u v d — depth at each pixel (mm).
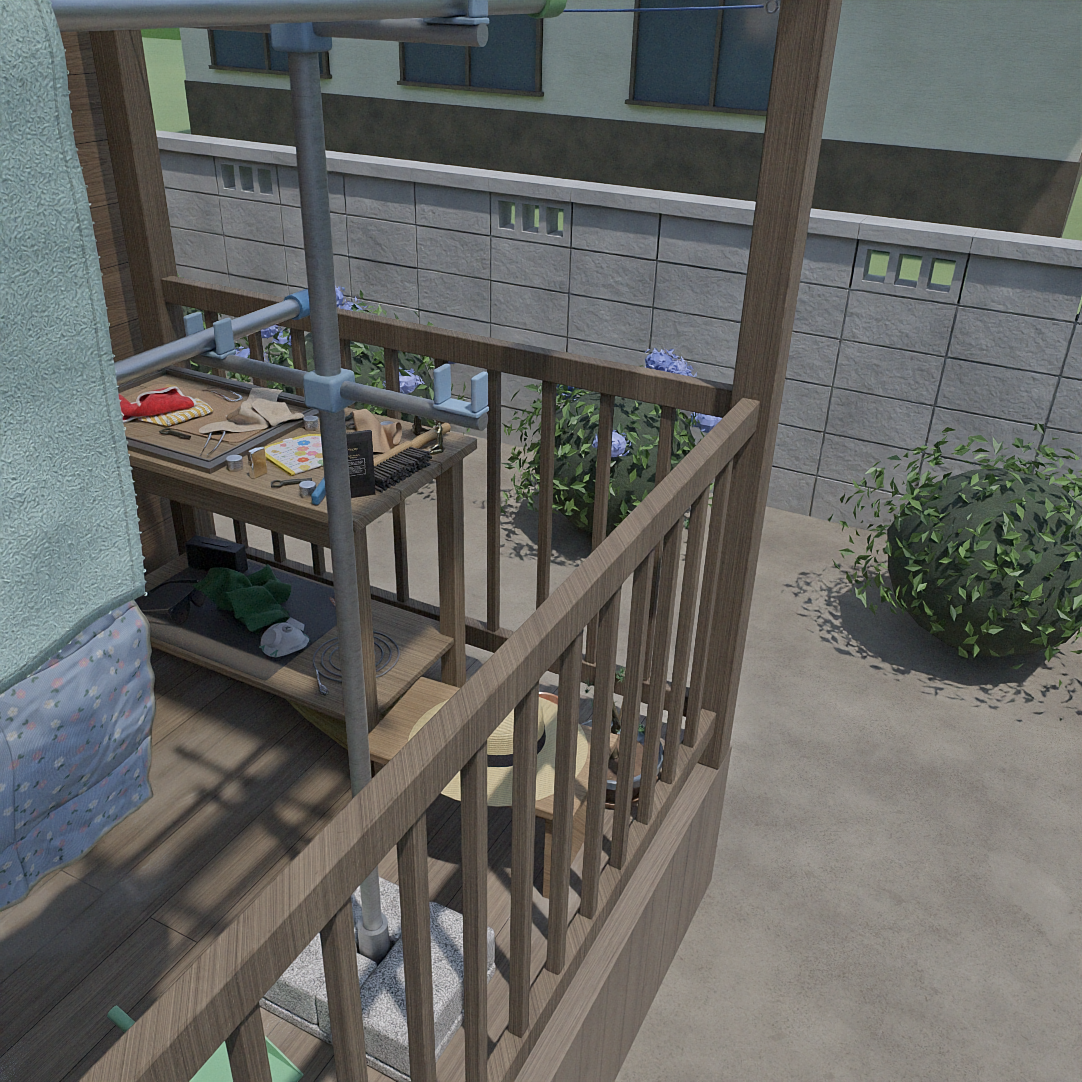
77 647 1128
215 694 2522
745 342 1862
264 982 839
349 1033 1018
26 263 605
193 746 2353
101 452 690
